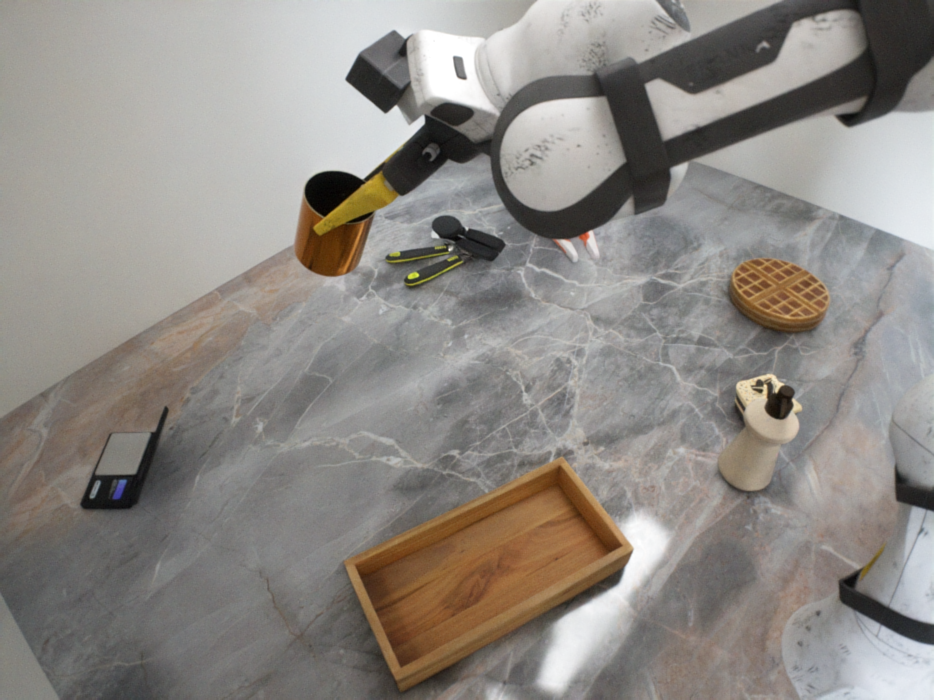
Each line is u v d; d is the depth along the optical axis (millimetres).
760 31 291
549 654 655
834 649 564
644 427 882
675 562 730
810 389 928
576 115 340
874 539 739
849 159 1220
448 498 803
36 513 784
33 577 716
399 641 658
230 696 623
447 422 895
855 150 1202
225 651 658
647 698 617
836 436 860
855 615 535
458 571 717
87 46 770
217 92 952
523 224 399
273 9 956
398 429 887
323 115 1139
